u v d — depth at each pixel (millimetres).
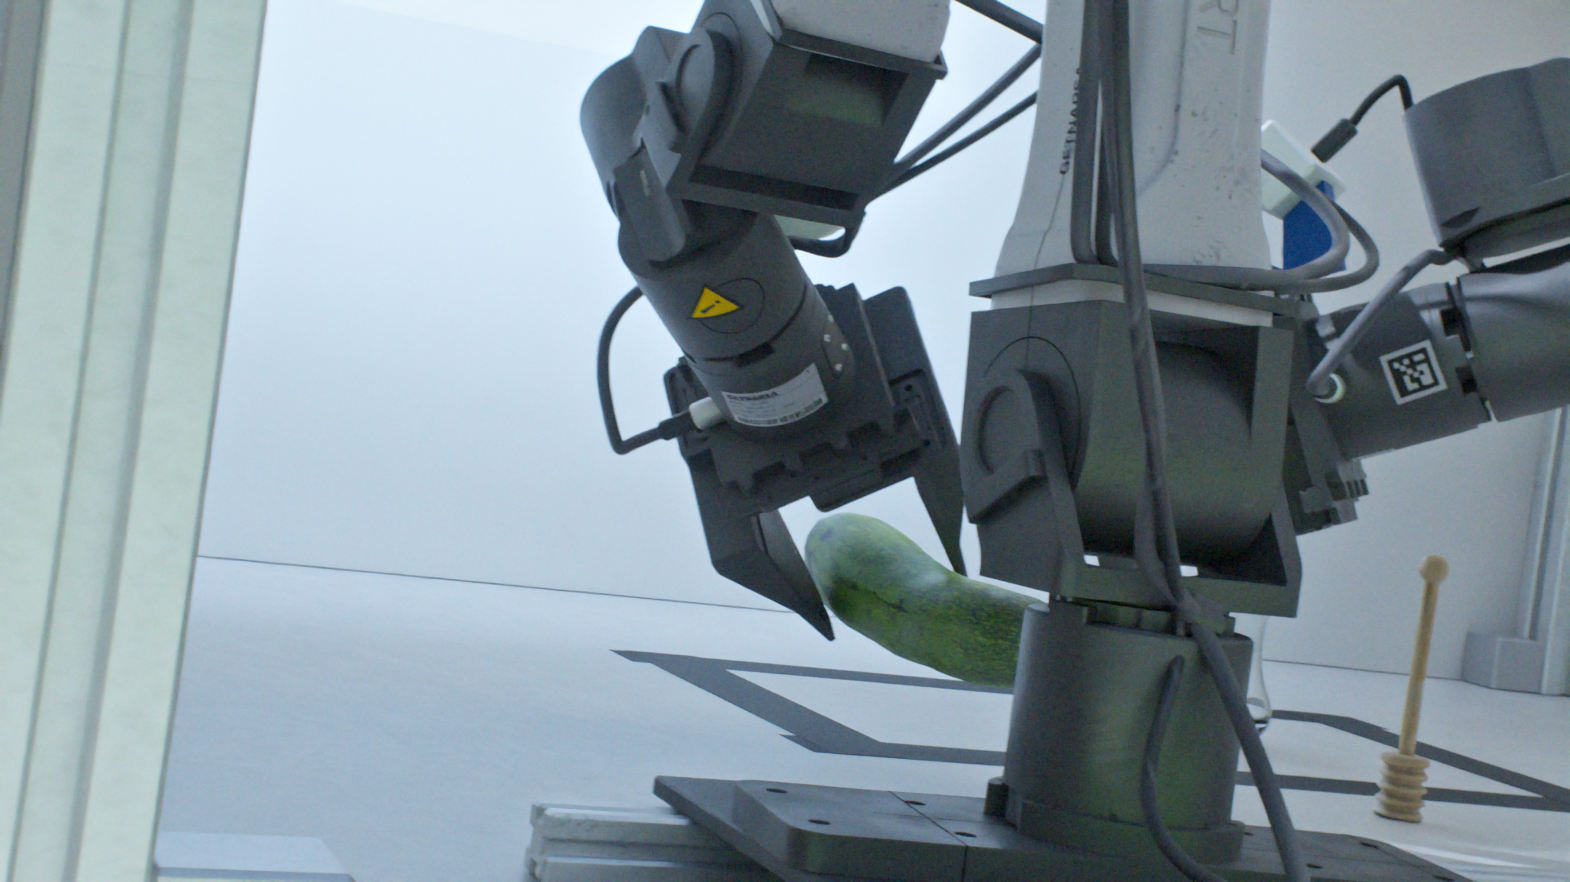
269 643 1098
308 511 1446
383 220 1451
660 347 1521
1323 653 1722
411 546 1471
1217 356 691
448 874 682
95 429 484
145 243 485
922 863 624
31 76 467
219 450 1424
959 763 1018
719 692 1133
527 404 1491
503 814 777
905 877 622
